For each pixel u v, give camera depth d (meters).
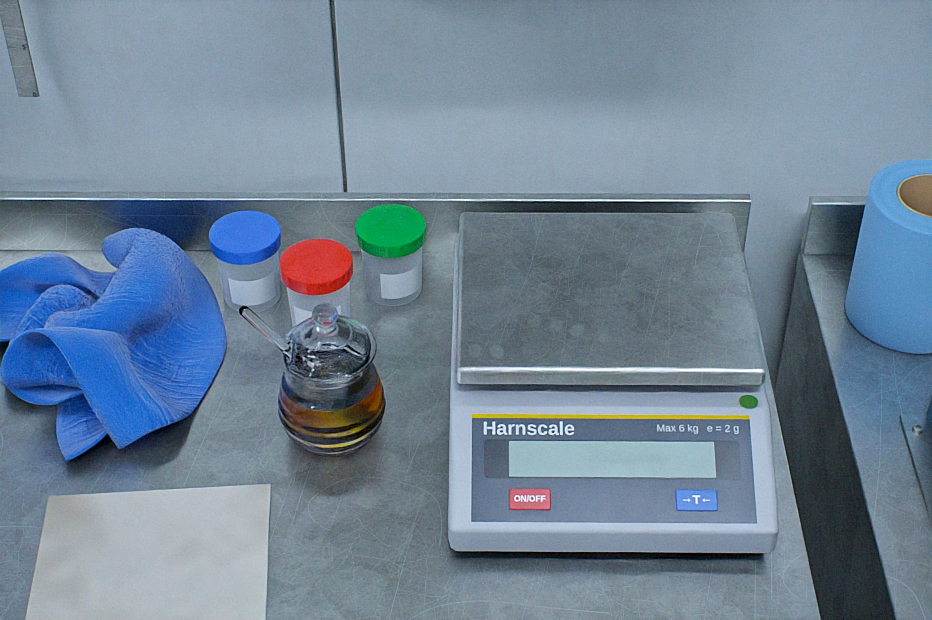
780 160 1.366
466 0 1.264
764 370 1.092
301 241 1.264
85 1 1.269
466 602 1.059
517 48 1.294
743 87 1.316
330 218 1.344
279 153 1.368
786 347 1.467
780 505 1.128
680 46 1.290
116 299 1.206
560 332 1.123
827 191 1.388
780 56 1.296
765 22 1.274
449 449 1.094
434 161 1.372
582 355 1.103
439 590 1.068
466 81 1.316
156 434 1.190
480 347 1.110
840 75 1.307
